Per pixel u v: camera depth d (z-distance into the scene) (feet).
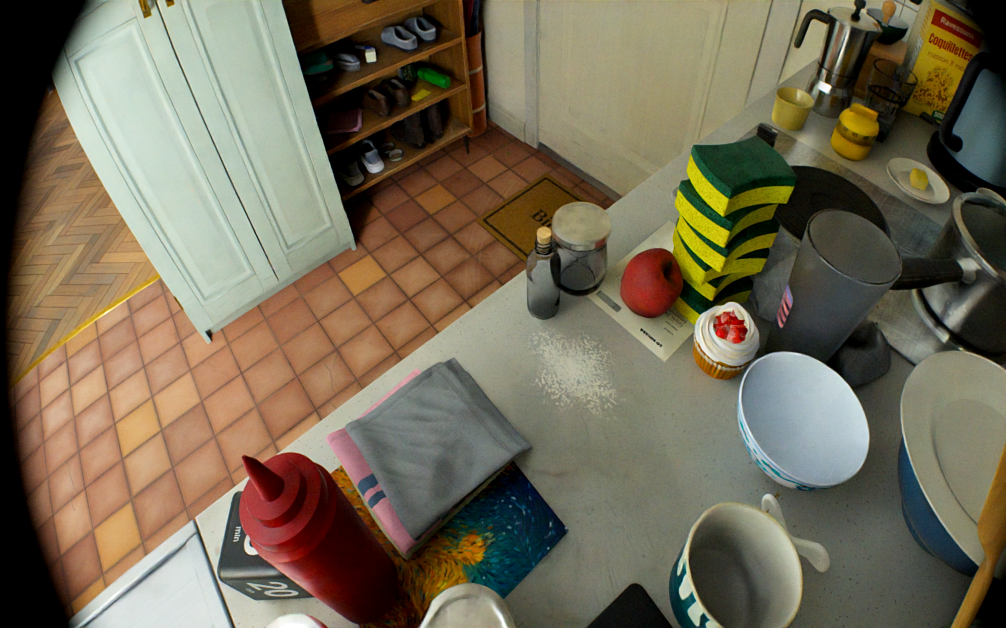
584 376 1.622
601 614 1.004
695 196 1.460
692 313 1.721
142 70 3.647
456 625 0.949
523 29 6.723
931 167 2.383
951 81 2.484
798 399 1.456
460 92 7.165
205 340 5.495
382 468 1.360
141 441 4.759
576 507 1.359
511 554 1.281
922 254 1.944
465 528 1.324
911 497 1.133
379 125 6.292
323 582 0.897
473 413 1.494
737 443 1.464
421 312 5.777
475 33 7.073
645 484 1.395
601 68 5.967
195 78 4.004
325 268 6.264
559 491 1.388
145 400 5.069
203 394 5.118
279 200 5.267
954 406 1.186
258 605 1.201
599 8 5.526
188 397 5.095
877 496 1.340
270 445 4.751
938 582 1.173
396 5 5.537
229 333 5.637
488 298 1.841
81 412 4.961
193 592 1.229
